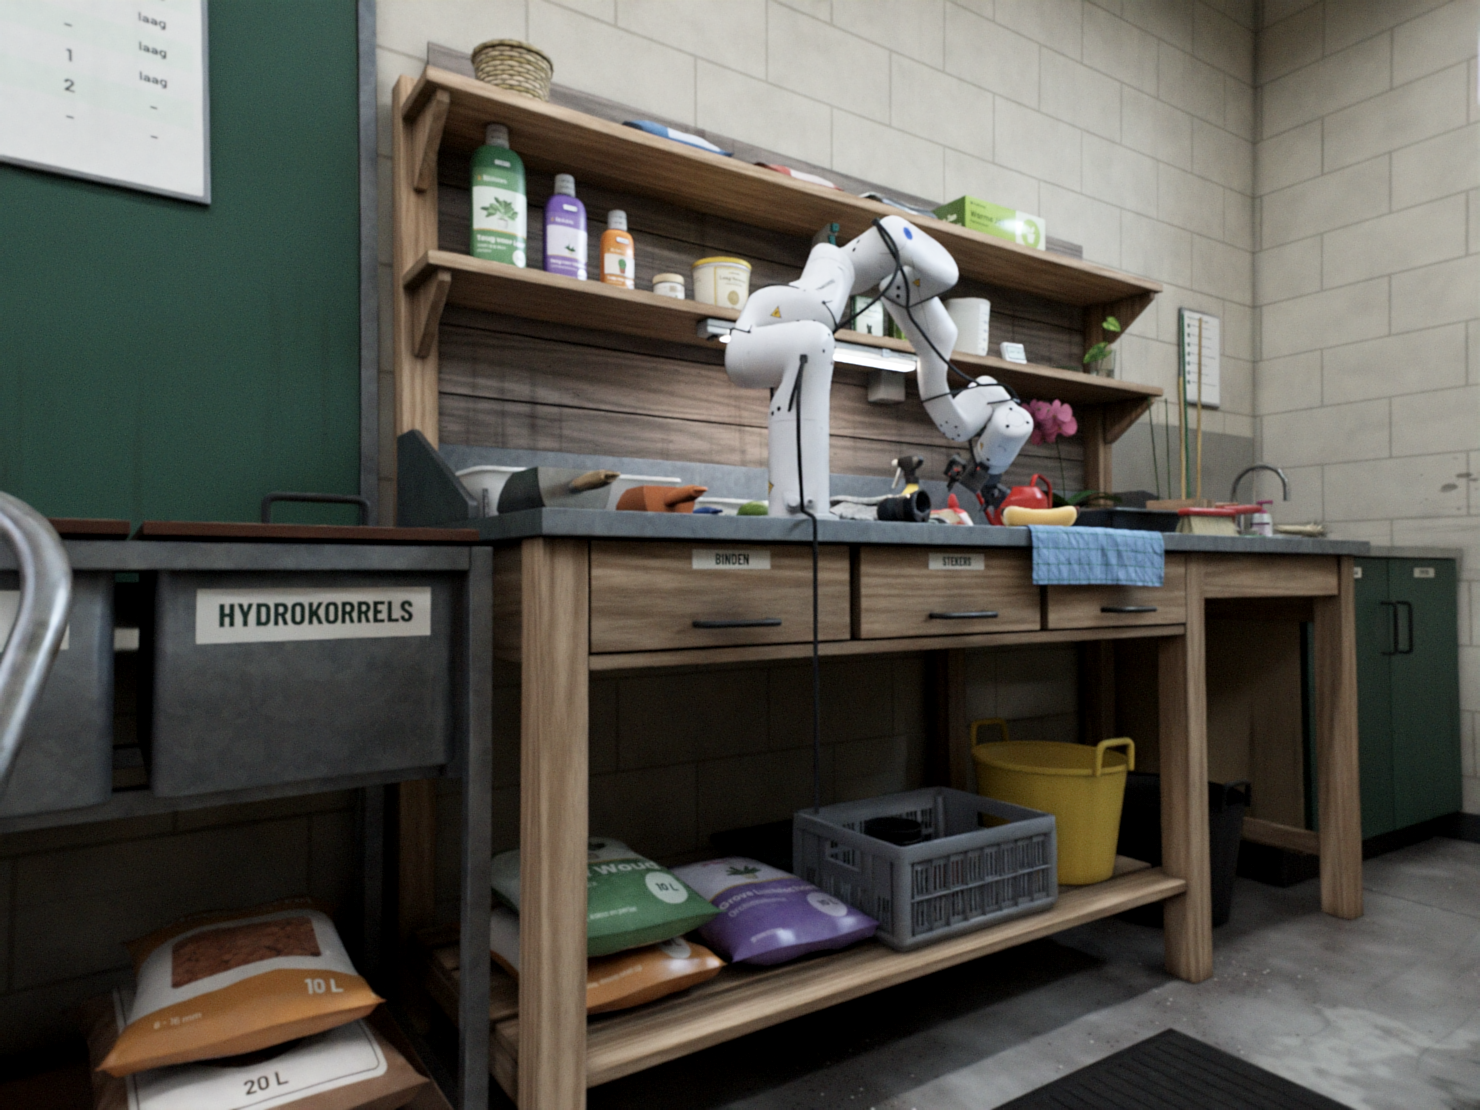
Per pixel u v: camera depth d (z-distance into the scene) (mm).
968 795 1919
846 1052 1617
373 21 1706
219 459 1563
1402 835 2857
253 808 1614
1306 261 3325
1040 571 1601
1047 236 2775
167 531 988
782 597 1341
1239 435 3404
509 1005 1357
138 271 1508
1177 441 3167
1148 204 3113
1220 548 1926
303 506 1631
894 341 2128
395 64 1770
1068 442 2816
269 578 1074
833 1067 1569
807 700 2286
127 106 1496
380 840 1632
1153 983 1897
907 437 2446
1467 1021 1766
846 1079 1532
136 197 1509
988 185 2683
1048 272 2531
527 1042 1152
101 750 989
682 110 2117
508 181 1686
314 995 1143
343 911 1691
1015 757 2143
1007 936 1611
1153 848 2171
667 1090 1501
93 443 1470
